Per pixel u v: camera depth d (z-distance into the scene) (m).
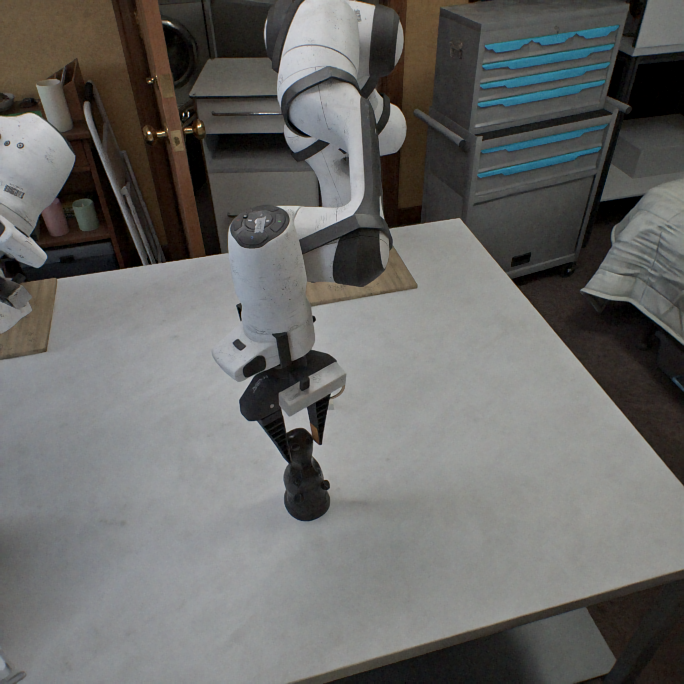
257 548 0.940
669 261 2.044
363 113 0.803
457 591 0.883
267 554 0.932
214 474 1.047
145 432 1.121
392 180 2.982
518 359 1.258
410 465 1.056
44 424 1.140
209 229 3.142
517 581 0.893
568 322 2.527
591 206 2.555
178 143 1.622
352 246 0.740
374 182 0.778
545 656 1.307
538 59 2.103
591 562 0.914
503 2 2.163
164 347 1.302
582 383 1.202
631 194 2.879
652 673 1.492
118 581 0.902
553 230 2.566
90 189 2.566
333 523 0.971
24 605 0.876
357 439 1.102
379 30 0.922
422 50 2.643
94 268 2.433
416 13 2.541
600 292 2.280
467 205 2.284
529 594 0.878
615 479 1.028
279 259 0.687
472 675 1.280
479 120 2.163
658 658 1.518
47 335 1.323
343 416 1.145
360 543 0.944
